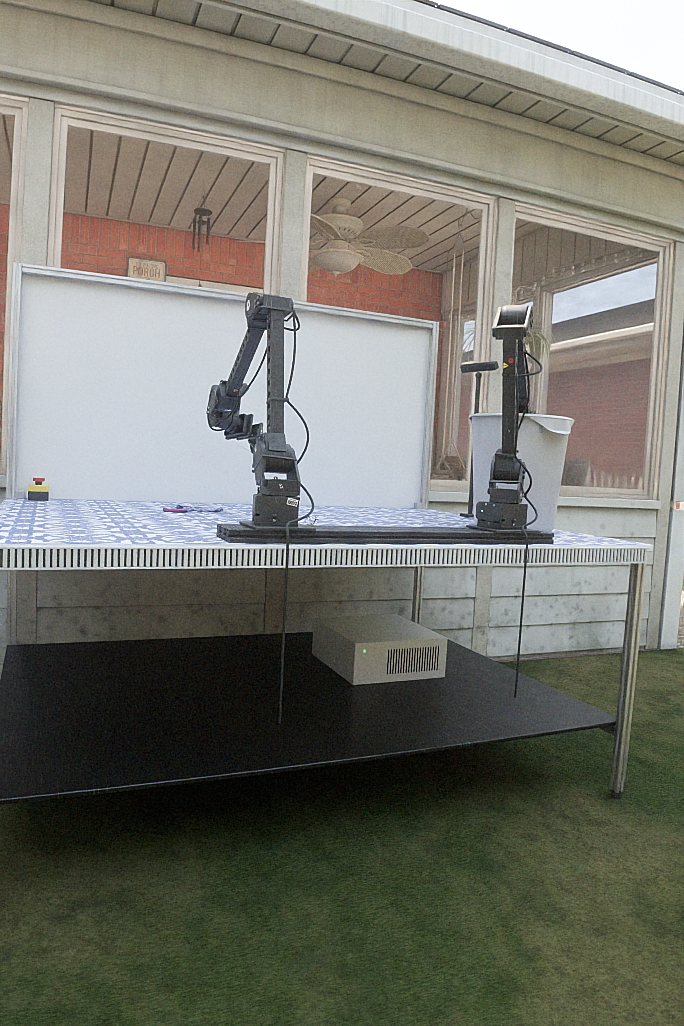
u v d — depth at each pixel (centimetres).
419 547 161.8
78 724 178.4
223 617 291.6
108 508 222.7
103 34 250.2
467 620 335.7
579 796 201.3
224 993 118.2
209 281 544.0
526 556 170.0
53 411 249.8
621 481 369.1
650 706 285.3
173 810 181.7
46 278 244.8
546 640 354.6
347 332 292.1
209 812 181.9
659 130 312.0
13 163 252.6
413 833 176.8
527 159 321.6
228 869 156.4
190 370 268.0
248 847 166.1
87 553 132.7
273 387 159.1
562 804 195.9
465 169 308.3
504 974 126.2
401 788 202.0
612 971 127.6
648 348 368.5
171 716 188.3
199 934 133.4
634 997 120.8
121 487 261.6
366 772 211.6
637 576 195.2
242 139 277.2
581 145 329.6
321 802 191.0
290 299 162.0
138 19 252.2
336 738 179.6
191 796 190.1
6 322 256.9
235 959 127.0
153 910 139.8
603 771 219.4
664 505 376.4
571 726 195.9
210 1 237.8
